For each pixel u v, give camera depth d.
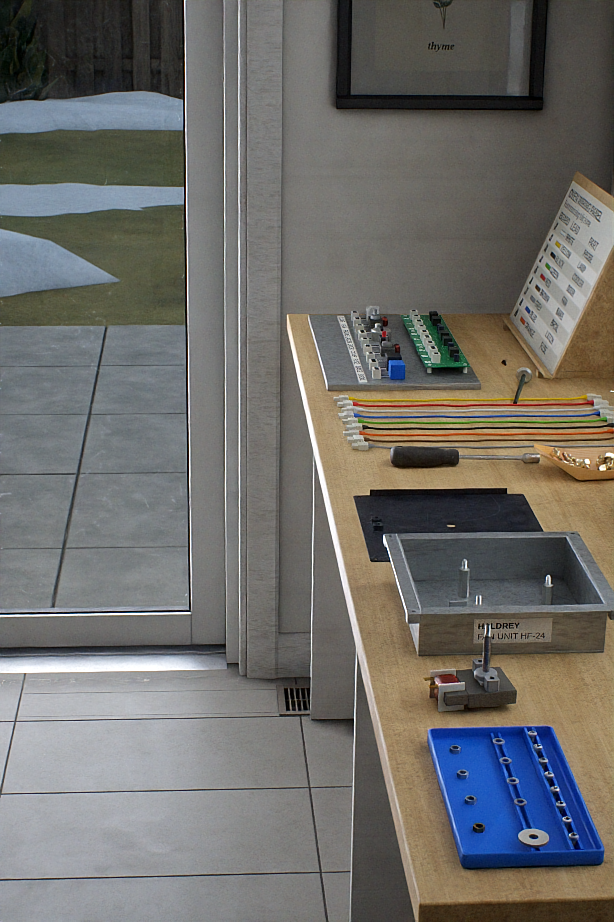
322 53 3.358
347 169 3.436
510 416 2.787
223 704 3.657
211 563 3.837
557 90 3.413
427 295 3.534
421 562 2.106
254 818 3.208
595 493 2.438
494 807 1.589
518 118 3.426
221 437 3.741
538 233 3.507
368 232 3.482
